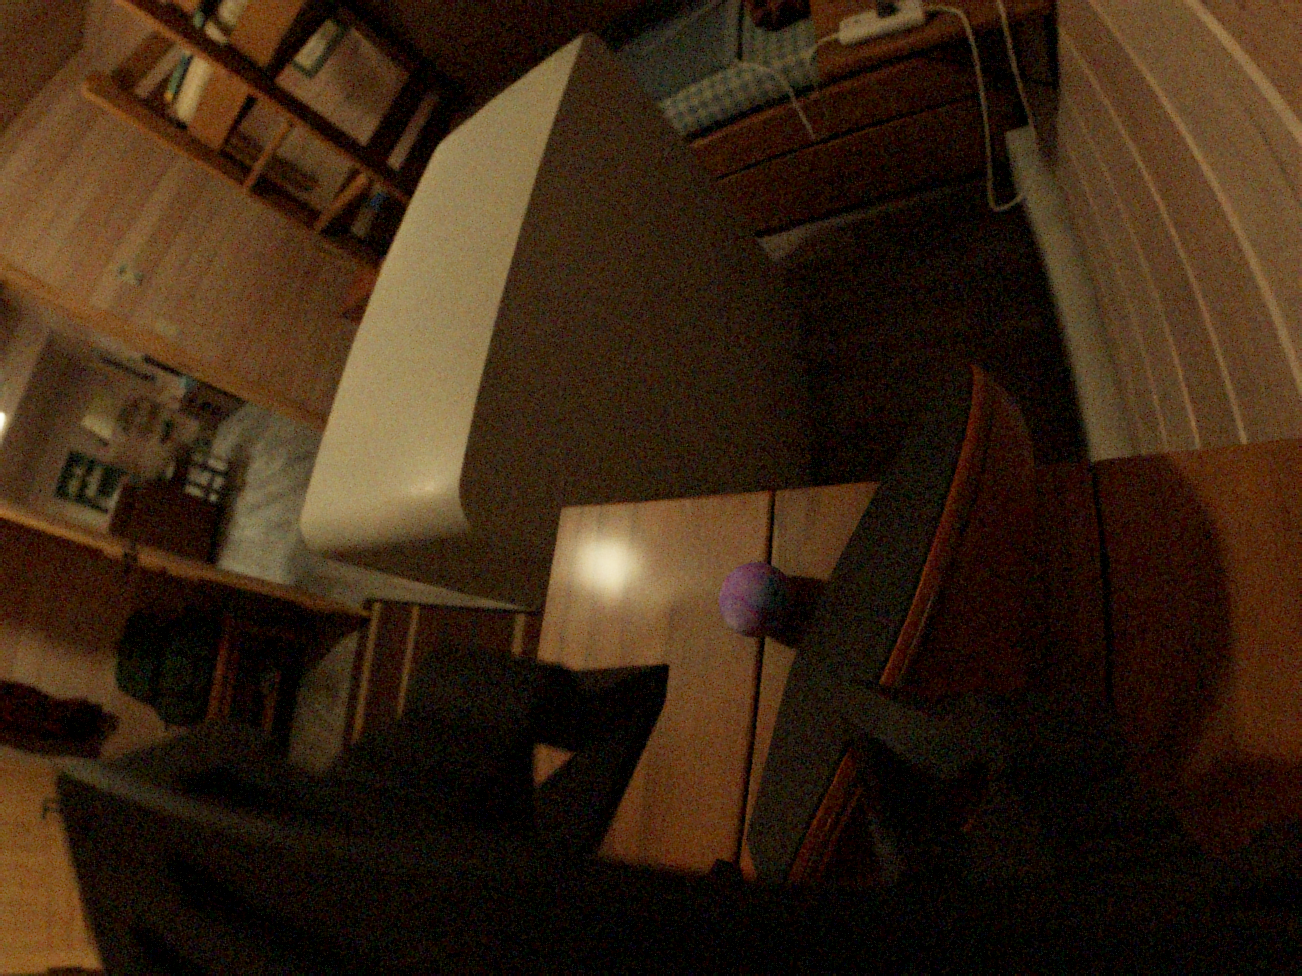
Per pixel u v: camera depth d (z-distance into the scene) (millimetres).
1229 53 202
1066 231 844
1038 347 993
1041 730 57
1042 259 941
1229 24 189
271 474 3696
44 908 646
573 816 91
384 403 589
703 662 279
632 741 111
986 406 159
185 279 2228
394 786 52
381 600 2083
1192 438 433
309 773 51
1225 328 322
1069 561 195
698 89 1161
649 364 710
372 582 2182
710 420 827
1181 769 140
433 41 1911
